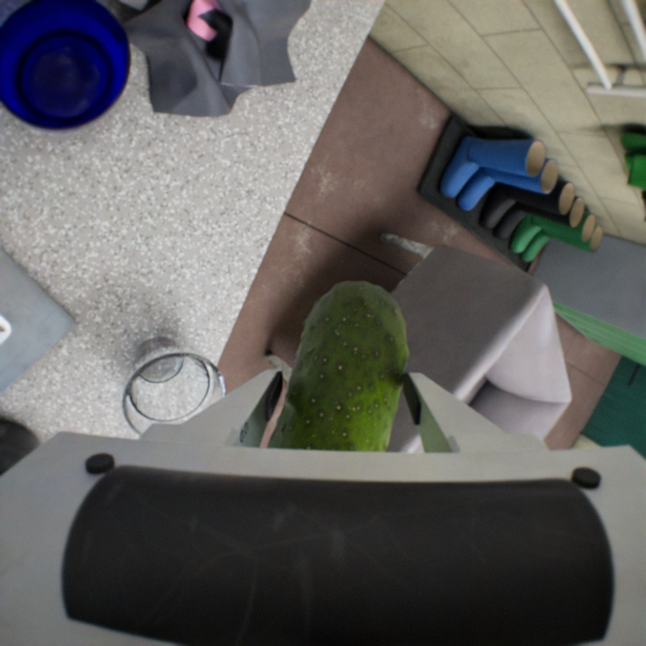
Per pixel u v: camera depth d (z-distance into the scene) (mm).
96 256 335
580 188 1629
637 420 3331
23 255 304
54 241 313
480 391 1527
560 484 52
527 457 82
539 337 1155
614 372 3632
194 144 340
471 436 101
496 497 50
